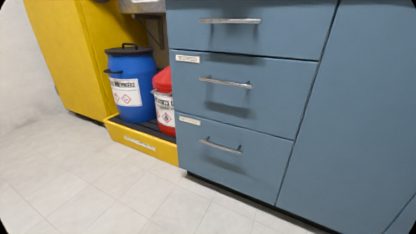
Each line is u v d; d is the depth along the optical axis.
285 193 0.621
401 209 0.466
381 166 0.446
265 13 0.421
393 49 0.348
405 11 0.317
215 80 0.512
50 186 0.855
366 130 0.428
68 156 1.051
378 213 0.500
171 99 0.874
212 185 0.878
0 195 0.795
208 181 0.883
